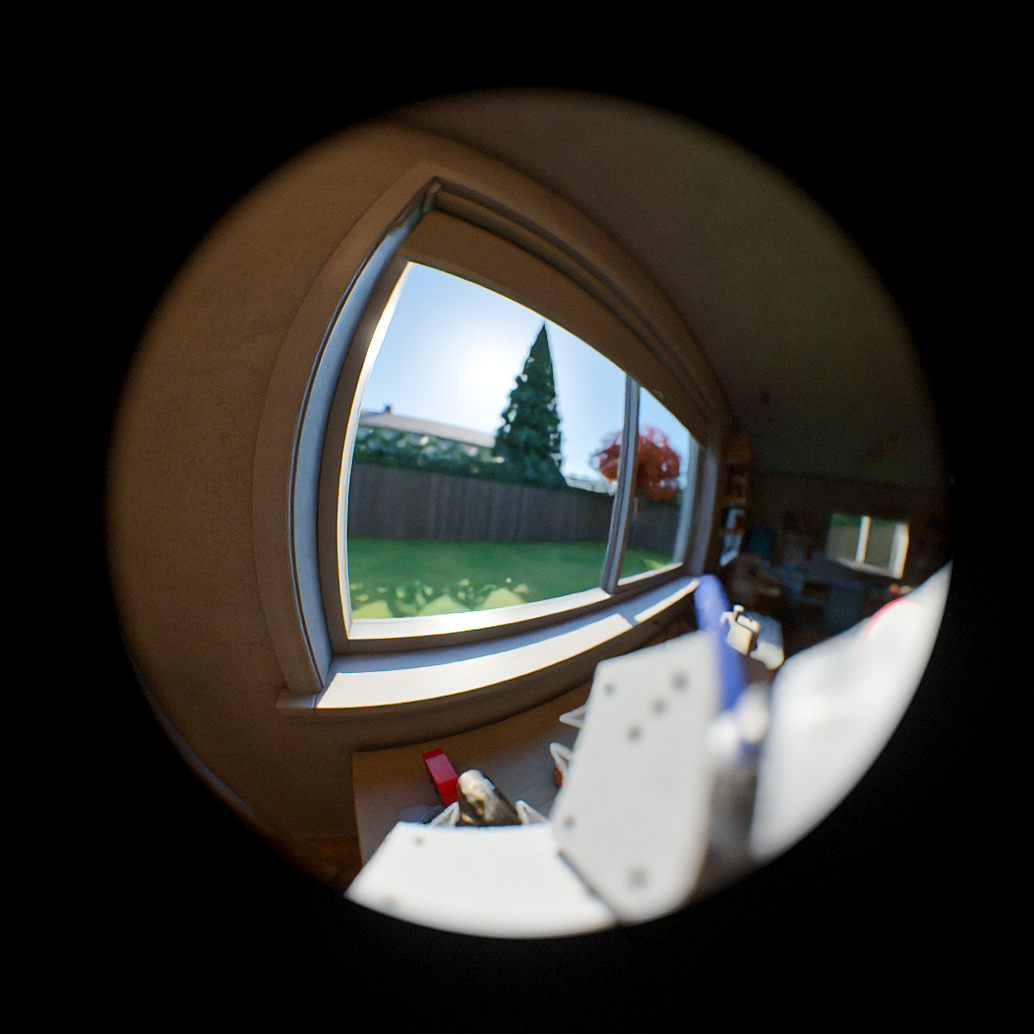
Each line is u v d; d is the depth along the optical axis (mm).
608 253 453
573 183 264
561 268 415
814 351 466
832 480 1652
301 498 225
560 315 443
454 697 316
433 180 155
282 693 169
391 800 162
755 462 2438
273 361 151
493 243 313
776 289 339
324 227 108
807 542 2011
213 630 117
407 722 309
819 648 1094
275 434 169
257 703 143
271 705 159
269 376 153
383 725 281
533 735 386
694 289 571
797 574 1853
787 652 1259
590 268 427
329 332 186
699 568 1203
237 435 141
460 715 376
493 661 428
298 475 209
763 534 2473
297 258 110
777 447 1711
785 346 575
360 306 240
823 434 1017
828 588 1497
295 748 165
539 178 257
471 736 361
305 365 175
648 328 624
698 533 1236
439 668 373
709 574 1424
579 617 677
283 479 186
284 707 151
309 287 144
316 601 271
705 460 1210
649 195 243
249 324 109
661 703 64
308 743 185
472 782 113
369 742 261
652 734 57
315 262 131
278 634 179
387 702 254
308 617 229
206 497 120
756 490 2862
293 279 123
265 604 171
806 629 1541
